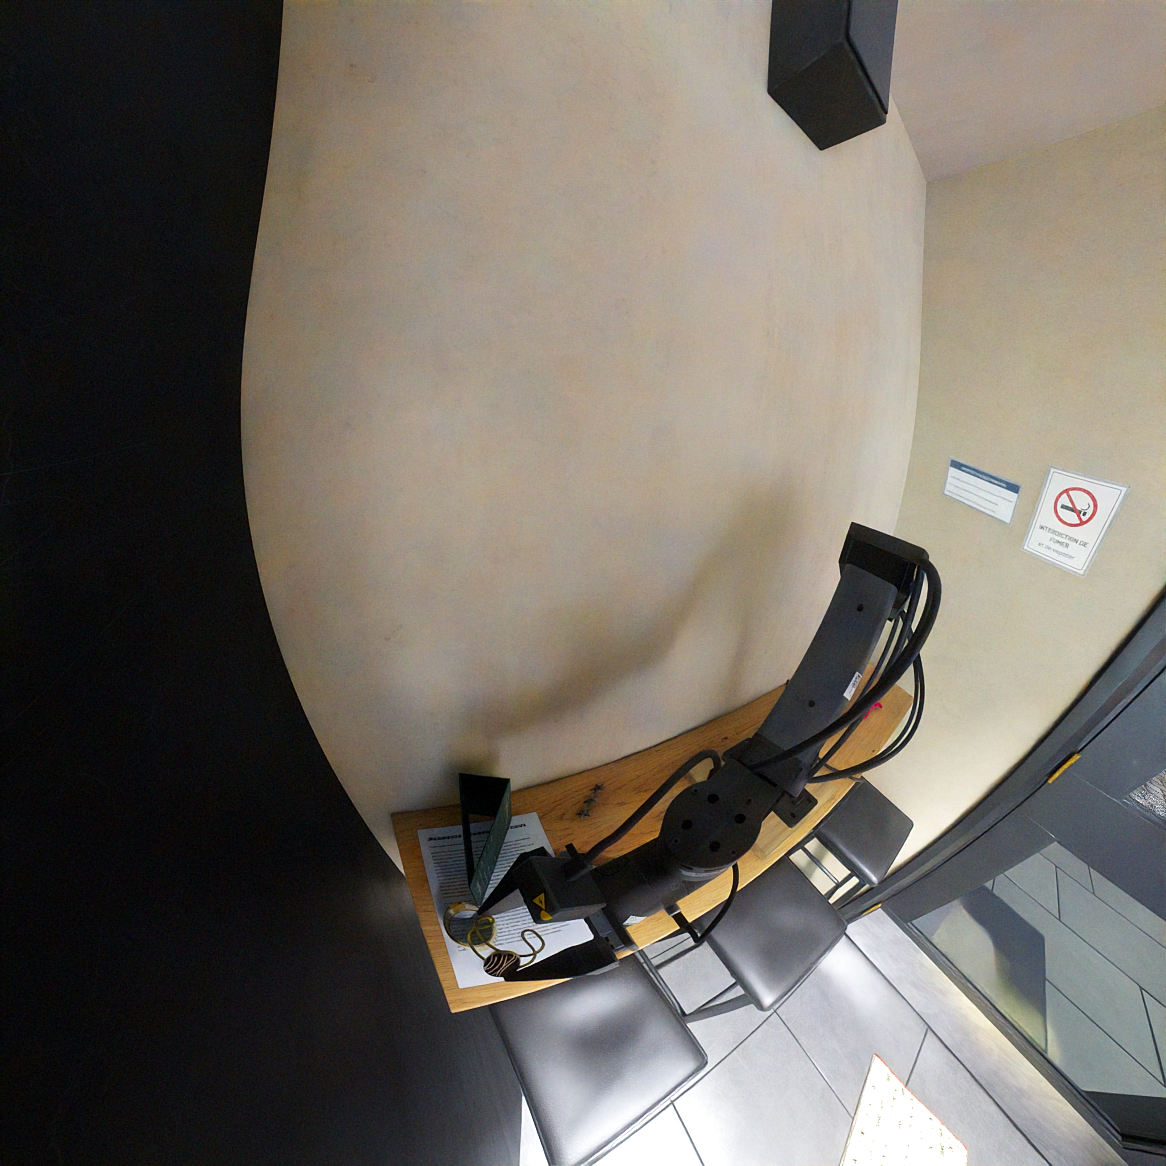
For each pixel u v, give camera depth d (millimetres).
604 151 191
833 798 448
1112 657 230
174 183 50
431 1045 165
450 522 309
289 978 80
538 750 478
